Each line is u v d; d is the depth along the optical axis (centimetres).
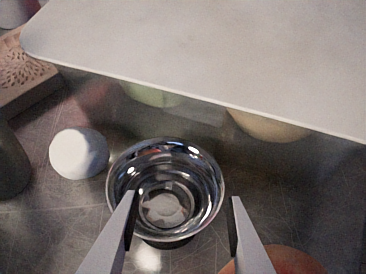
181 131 30.7
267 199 27.1
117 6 24.3
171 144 23.6
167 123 31.2
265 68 20.9
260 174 28.4
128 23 23.1
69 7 24.2
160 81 19.9
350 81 20.6
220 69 20.7
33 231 24.8
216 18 23.8
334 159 29.5
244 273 12.6
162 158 24.0
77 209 26.0
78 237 24.7
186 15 23.9
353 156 29.7
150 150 23.5
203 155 23.0
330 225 25.9
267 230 25.5
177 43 22.0
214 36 22.6
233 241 14.6
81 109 31.9
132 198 16.5
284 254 17.3
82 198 26.6
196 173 23.6
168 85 19.7
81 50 21.4
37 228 24.9
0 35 38.3
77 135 24.5
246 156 29.4
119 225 14.5
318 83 20.3
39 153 28.9
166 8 24.3
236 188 27.6
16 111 30.9
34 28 22.7
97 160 25.1
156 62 20.9
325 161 29.4
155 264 23.8
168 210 23.7
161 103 29.9
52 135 30.0
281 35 22.9
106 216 25.8
